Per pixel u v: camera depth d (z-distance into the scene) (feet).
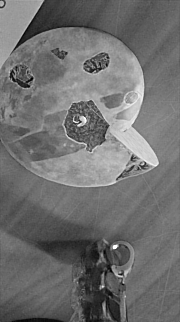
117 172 0.695
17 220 0.828
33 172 0.712
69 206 0.811
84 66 0.599
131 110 0.645
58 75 0.603
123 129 0.664
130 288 0.943
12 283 0.927
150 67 0.661
